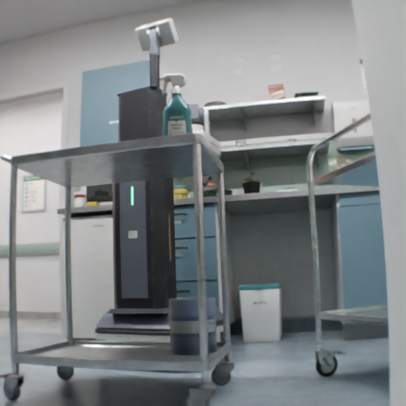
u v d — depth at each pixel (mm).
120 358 1487
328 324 3161
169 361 1309
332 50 3426
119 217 2124
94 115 3386
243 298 2851
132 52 3791
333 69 3404
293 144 3125
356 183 1776
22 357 1411
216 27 3659
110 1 3631
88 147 1457
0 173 5570
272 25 3558
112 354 1576
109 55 3836
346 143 3208
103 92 3397
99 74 3428
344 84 3371
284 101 3178
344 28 3428
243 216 3378
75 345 1812
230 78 3570
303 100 3154
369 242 2603
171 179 2189
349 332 2623
